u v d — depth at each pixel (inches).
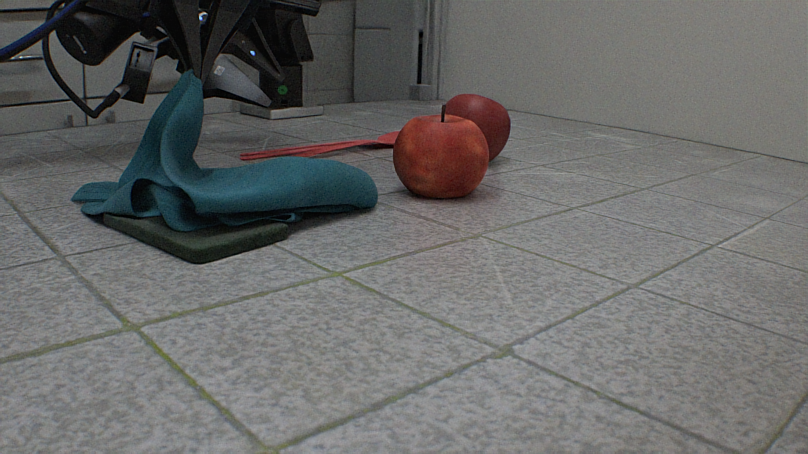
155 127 17.89
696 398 9.31
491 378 9.86
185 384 9.30
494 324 11.69
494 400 9.26
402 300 12.59
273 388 9.35
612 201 20.53
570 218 18.47
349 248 15.36
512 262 14.83
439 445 8.19
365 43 90.68
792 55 29.13
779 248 16.44
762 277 14.30
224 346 10.50
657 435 8.41
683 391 9.51
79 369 9.46
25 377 9.08
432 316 11.94
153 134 18.00
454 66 45.51
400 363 10.23
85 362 9.68
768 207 20.69
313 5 19.30
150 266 13.73
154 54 23.90
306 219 17.47
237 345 10.56
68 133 29.71
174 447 7.84
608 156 28.11
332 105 41.46
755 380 9.79
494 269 14.36
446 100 46.50
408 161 19.46
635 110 36.15
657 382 9.78
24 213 17.07
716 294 13.27
